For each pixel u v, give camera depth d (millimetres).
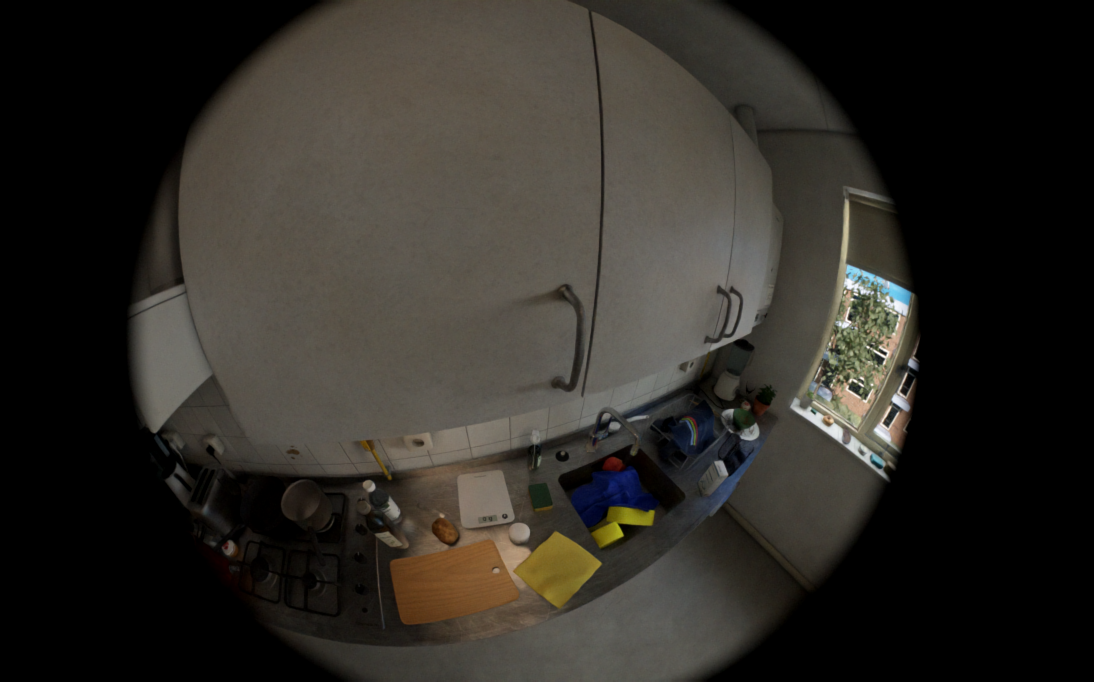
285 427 197
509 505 632
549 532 552
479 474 745
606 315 309
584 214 242
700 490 591
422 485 688
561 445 903
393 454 657
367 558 381
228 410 354
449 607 301
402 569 379
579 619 606
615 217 257
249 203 103
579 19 113
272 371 172
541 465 809
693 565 749
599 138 207
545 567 437
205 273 94
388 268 194
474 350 259
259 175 96
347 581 288
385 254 188
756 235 428
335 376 208
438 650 386
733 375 1017
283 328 166
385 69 102
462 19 90
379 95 117
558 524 577
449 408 277
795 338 726
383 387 235
